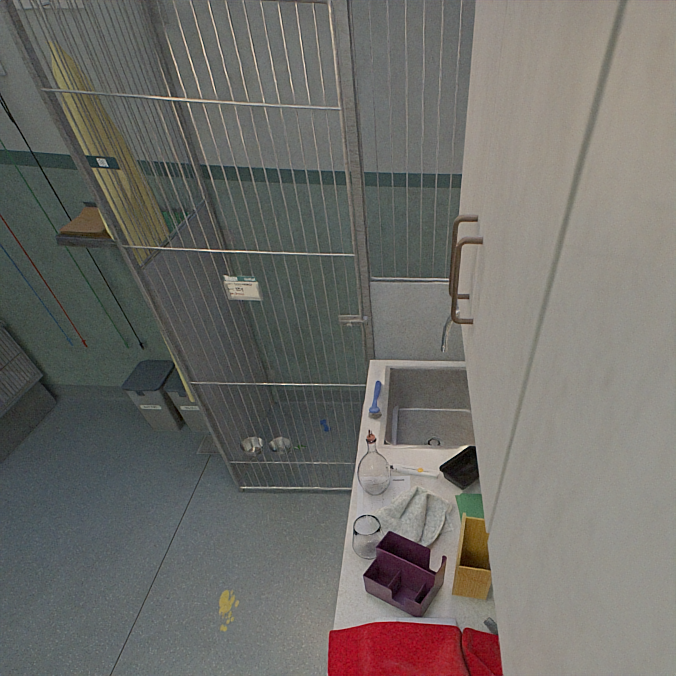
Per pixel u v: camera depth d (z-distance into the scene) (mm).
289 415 2955
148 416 2726
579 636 201
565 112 234
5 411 2583
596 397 185
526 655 294
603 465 177
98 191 1375
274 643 1929
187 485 2527
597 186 189
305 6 1659
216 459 2669
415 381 1727
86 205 2141
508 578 354
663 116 141
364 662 934
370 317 1673
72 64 1379
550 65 265
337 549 2257
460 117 1878
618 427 164
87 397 3021
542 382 264
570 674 211
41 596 2056
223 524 2349
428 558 1026
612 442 169
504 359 379
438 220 2166
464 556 1058
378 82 1801
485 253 493
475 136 603
